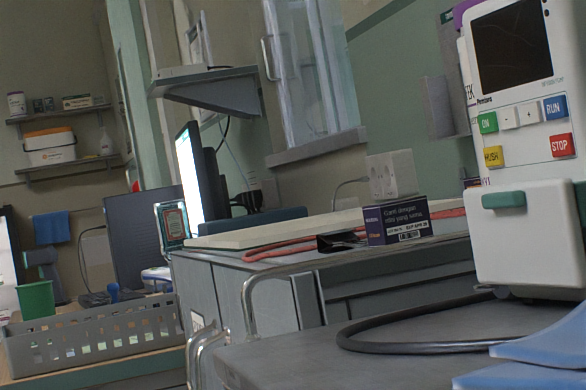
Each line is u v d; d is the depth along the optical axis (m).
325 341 0.753
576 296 0.689
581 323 0.485
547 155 0.690
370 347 0.665
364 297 0.888
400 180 1.993
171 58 4.600
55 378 1.708
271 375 0.655
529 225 0.685
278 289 0.937
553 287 0.675
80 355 1.736
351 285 0.886
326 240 0.995
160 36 4.589
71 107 8.206
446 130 1.744
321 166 2.649
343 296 0.884
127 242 3.194
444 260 0.903
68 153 8.130
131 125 5.658
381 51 2.068
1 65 8.284
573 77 0.655
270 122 3.151
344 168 2.456
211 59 3.848
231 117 3.690
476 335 0.668
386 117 2.107
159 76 3.101
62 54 8.383
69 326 1.731
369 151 2.251
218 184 2.765
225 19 3.495
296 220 1.686
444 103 1.745
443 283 0.903
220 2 3.526
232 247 1.354
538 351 0.456
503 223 0.715
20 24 8.323
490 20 0.726
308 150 2.659
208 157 2.760
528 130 0.706
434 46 1.804
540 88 0.685
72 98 8.211
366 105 2.217
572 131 0.660
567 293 0.697
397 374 0.588
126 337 1.754
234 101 3.159
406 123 2.003
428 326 0.739
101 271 8.397
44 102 8.189
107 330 1.746
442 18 1.716
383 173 2.050
